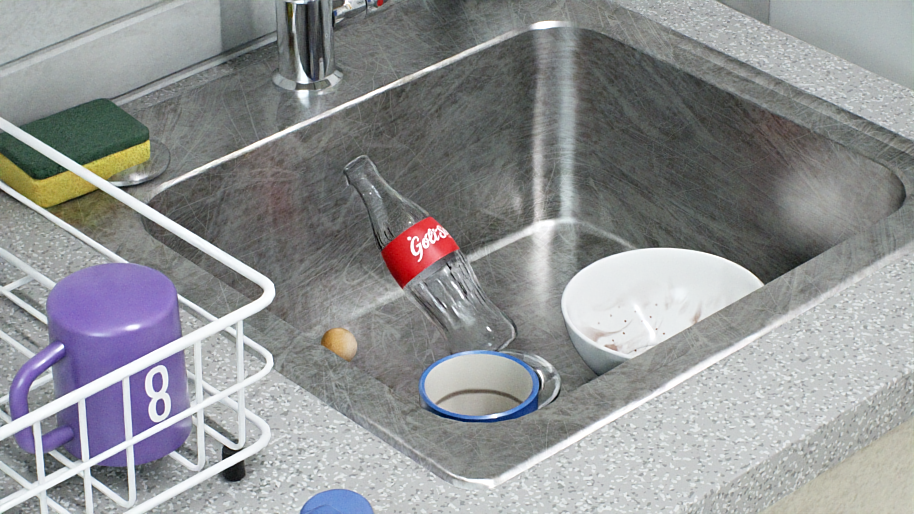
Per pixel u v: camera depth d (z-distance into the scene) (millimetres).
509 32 2033
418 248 1920
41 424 1612
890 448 1746
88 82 1924
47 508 1448
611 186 2084
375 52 2008
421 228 1926
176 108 1940
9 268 1764
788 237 1953
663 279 1966
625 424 1602
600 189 2095
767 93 1943
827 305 1707
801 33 2102
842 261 1747
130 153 1846
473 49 2012
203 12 1973
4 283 1748
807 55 1997
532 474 1562
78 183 1828
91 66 1920
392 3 2082
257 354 1669
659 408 1615
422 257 1919
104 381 1433
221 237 1900
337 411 1619
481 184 2065
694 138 1995
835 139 1887
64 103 1916
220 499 1546
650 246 2072
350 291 2007
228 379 1650
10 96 1879
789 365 1651
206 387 1601
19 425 1400
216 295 1727
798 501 1693
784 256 1963
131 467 1482
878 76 1968
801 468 1602
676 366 1646
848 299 1713
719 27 2038
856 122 1901
